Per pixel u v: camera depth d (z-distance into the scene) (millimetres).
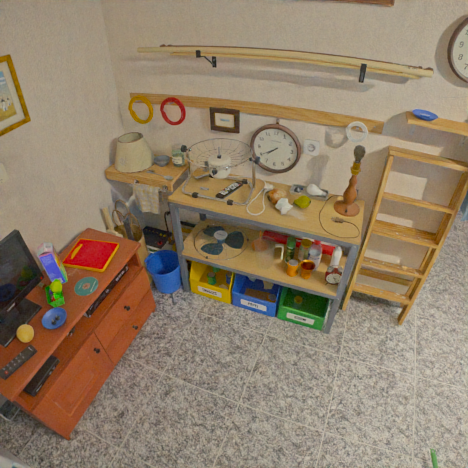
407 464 1314
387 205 1636
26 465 1253
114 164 1938
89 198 1849
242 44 1403
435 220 1571
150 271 2028
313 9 1198
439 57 1123
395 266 1720
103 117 1783
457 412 1475
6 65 1131
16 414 1514
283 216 1561
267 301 1943
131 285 1696
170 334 1935
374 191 1619
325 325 1883
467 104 1183
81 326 1475
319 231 1471
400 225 1651
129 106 1777
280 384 1678
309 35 1272
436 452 1340
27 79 1254
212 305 2101
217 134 1768
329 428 1480
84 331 1454
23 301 1355
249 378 1711
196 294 2173
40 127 1395
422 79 1202
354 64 1164
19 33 1152
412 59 1170
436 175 1428
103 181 1931
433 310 1996
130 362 1787
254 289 2192
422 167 1435
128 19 1506
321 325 1892
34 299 1385
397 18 1099
